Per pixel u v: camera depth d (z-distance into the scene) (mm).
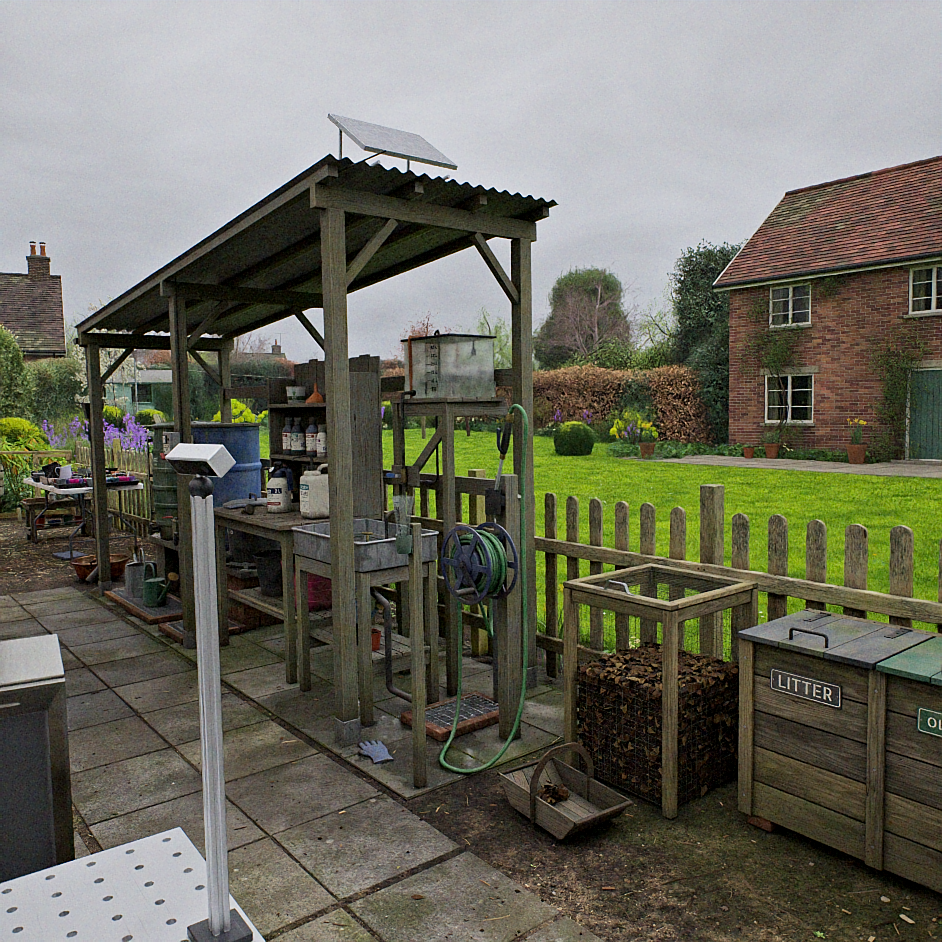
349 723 3480
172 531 6313
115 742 3570
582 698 3175
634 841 2694
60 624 5585
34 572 7450
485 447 22278
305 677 4150
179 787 3131
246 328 6704
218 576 4960
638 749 2967
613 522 9529
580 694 3168
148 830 2812
